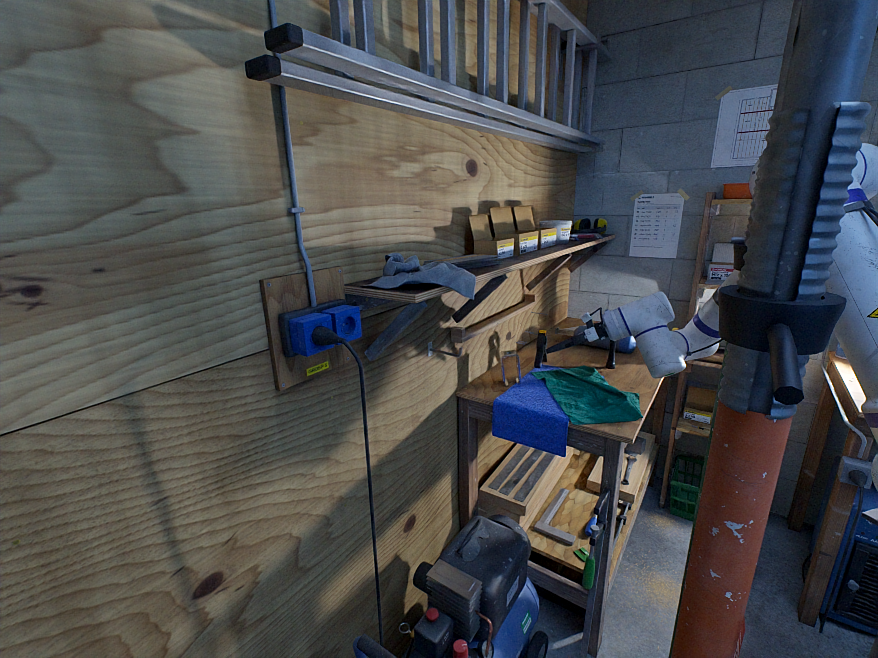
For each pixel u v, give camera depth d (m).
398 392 1.225
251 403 0.839
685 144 1.891
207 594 0.822
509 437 1.396
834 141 0.321
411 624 1.483
